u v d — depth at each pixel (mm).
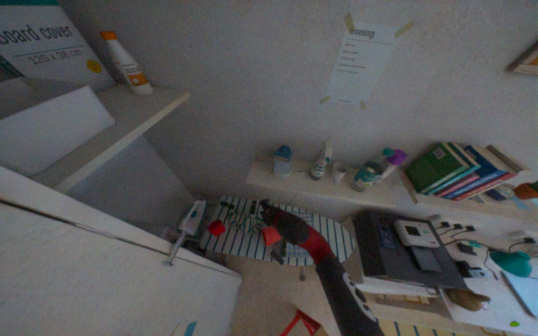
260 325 1235
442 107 490
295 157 774
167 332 365
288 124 626
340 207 1123
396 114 529
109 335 223
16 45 352
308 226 506
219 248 838
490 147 536
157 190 966
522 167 461
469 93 449
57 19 400
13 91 328
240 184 1073
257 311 1290
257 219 956
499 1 316
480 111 483
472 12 332
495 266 1003
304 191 652
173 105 510
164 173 1001
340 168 702
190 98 598
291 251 854
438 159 554
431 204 587
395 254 811
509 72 400
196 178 1099
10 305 131
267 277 1453
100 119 367
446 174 519
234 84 530
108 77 526
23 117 256
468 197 589
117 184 723
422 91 463
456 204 597
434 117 518
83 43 454
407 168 686
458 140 571
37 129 273
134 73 471
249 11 382
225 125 678
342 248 887
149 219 939
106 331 217
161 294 322
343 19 369
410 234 826
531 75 398
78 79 459
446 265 794
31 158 271
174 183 1110
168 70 525
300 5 361
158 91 550
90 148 338
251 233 904
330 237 924
